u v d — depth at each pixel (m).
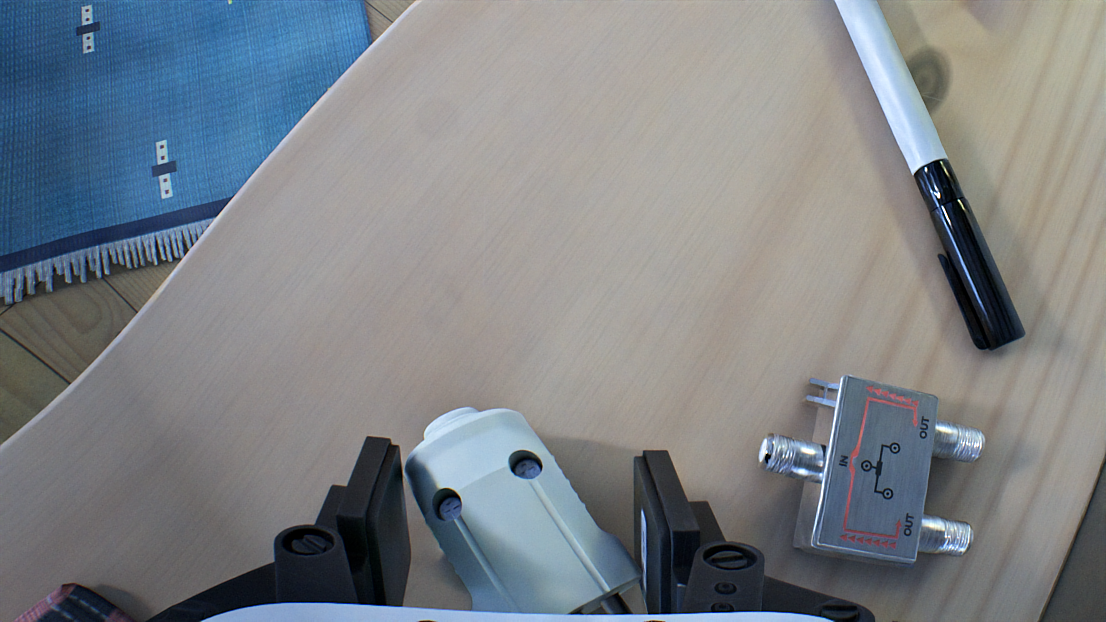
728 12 0.271
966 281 0.239
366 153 0.212
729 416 0.207
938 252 0.250
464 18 0.241
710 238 0.231
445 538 0.147
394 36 0.231
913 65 0.282
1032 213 0.267
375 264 0.198
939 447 0.207
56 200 0.915
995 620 0.195
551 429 0.192
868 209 0.250
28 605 0.135
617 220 0.226
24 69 0.981
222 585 0.103
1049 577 0.206
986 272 0.238
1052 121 0.288
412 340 0.192
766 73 0.264
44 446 0.147
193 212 0.988
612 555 0.155
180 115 1.046
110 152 0.976
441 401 0.186
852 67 0.275
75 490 0.145
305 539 0.115
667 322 0.215
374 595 0.122
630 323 0.212
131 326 0.165
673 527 0.139
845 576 0.193
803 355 0.222
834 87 0.269
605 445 0.194
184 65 1.084
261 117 1.094
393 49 0.229
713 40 0.264
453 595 0.162
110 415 0.154
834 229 0.244
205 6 1.142
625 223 0.226
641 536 0.158
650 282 0.220
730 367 0.214
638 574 0.157
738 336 0.219
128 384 0.158
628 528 0.185
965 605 0.196
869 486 0.193
